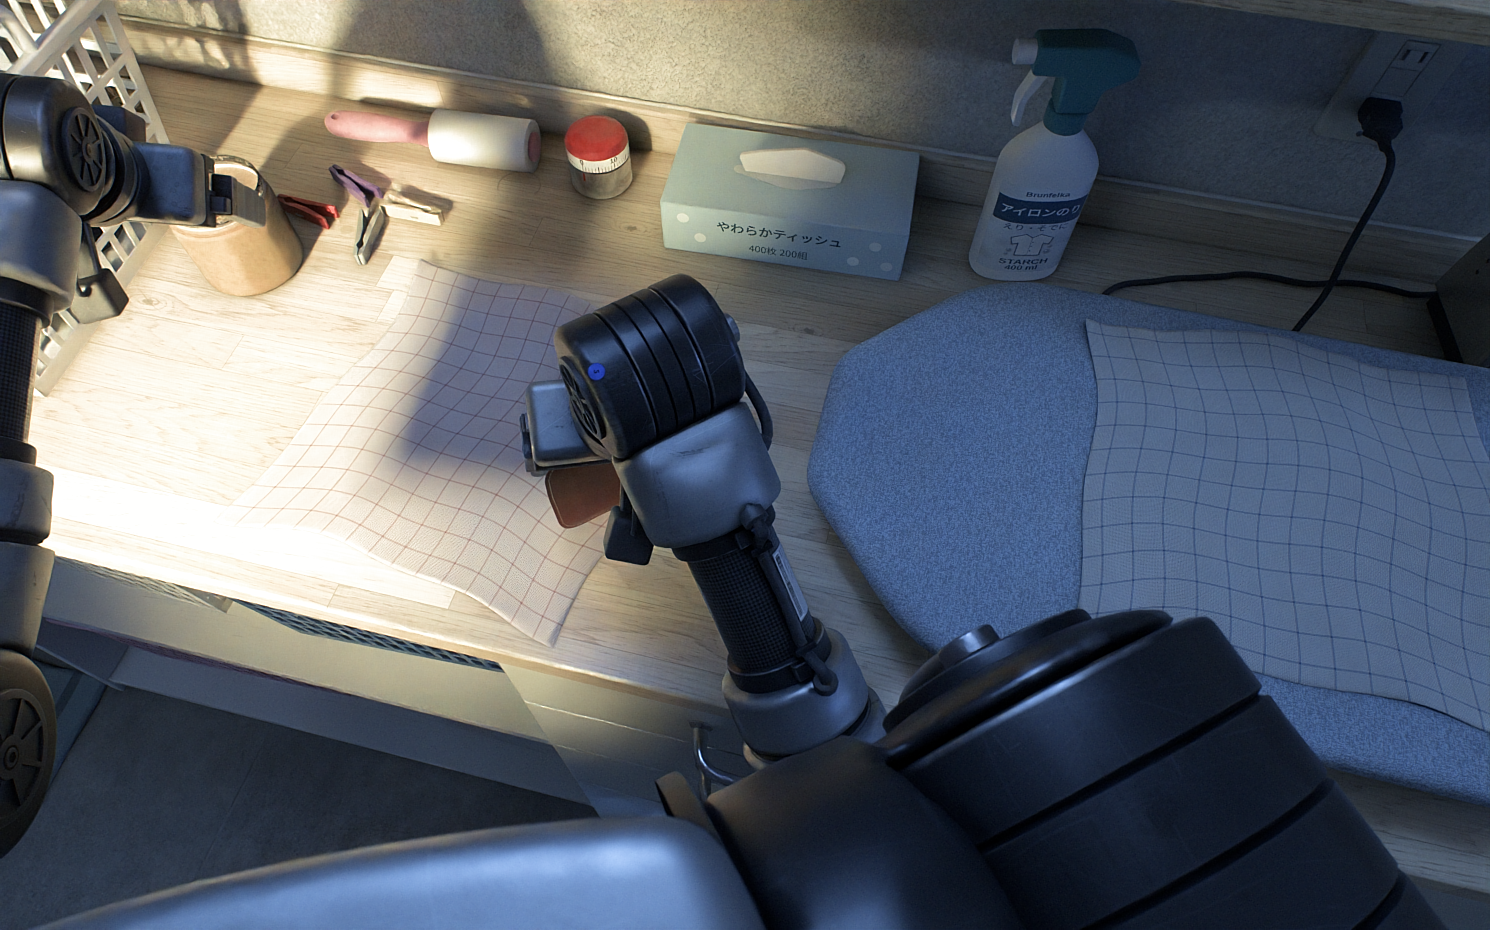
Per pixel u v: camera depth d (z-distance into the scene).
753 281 0.884
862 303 0.870
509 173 0.958
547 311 0.863
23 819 0.425
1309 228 0.864
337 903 0.122
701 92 0.917
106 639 1.486
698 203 0.852
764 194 0.859
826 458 0.683
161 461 0.779
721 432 0.432
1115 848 0.165
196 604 1.171
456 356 0.836
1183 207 0.878
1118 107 0.825
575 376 0.412
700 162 0.880
